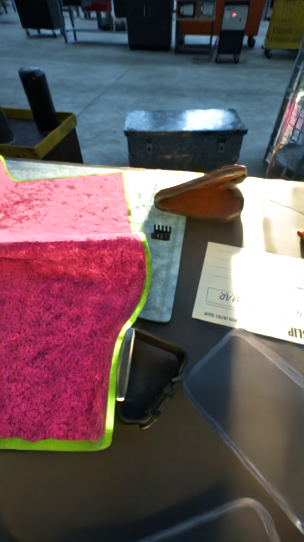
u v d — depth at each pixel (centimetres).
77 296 23.1
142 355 20.2
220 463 15.7
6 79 375.9
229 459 15.8
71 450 15.8
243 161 204.7
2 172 33.6
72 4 559.3
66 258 23.7
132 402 17.9
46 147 106.4
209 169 178.5
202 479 15.2
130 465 15.6
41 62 457.6
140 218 31.5
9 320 21.8
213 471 15.4
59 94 329.8
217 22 534.1
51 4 619.1
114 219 30.7
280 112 178.0
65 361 19.5
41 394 17.9
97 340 20.6
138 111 181.1
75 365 19.3
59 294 23.2
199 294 24.1
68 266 24.8
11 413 17.1
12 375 18.8
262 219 32.0
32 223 30.2
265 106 297.3
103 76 394.9
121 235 24.6
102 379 18.2
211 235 29.9
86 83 366.8
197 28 545.5
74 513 14.3
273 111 285.5
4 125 105.9
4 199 33.6
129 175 38.7
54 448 15.8
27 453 16.0
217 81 374.7
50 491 14.9
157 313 22.4
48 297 23.0
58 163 42.1
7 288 23.7
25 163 41.3
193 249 28.3
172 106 298.5
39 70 104.5
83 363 19.4
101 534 13.7
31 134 118.6
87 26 821.1
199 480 15.1
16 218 30.9
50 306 22.5
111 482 15.1
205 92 337.1
